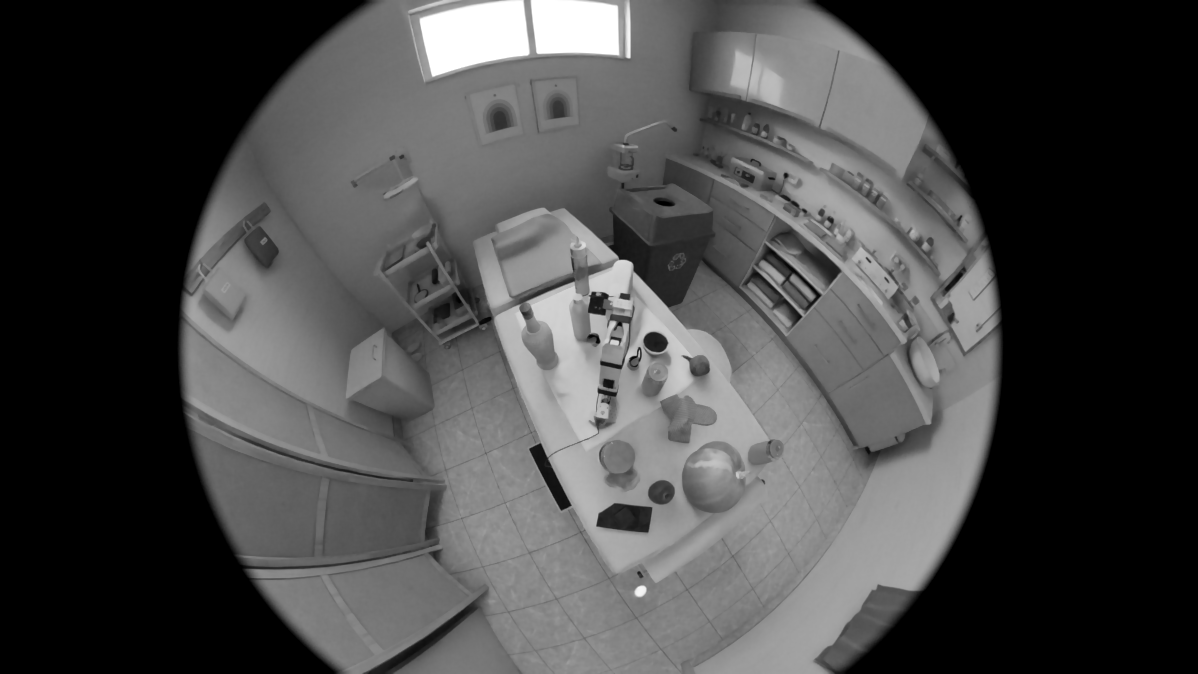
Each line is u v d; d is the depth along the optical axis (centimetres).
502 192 140.5
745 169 124.5
